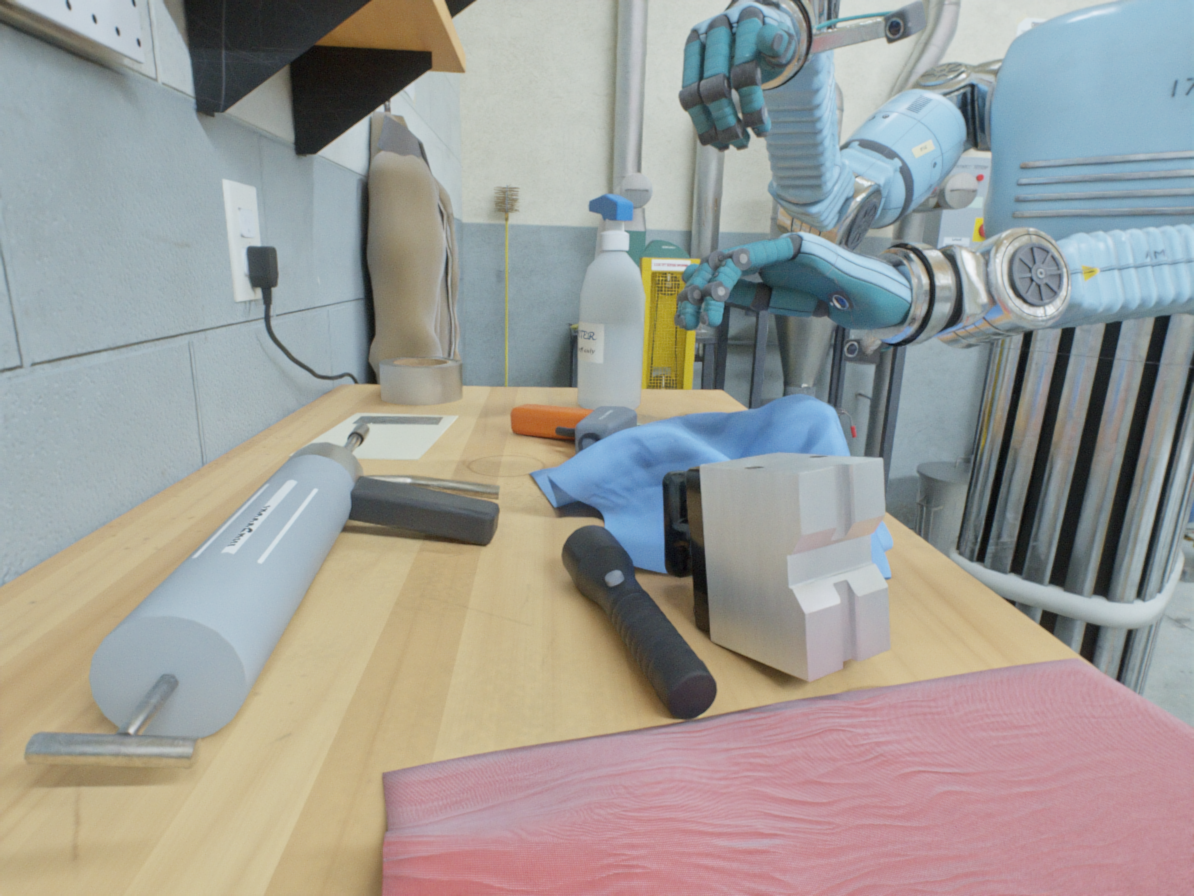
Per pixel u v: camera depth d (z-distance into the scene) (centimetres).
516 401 98.6
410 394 93.5
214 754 27.7
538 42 248.5
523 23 246.6
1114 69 74.8
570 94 253.5
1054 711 31.9
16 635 35.7
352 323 115.2
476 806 24.8
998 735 30.1
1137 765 28.5
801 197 71.1
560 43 249.1
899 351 226.0
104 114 50.6
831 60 58.7
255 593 31.0
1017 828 25.1
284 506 39.3
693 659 30.9
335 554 46.5
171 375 59.9
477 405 95.1
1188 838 24.9
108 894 21.6
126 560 44.7
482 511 48.0
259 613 30.4
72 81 47.2
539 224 264.0
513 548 48.4
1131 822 25.6
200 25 61.5
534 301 271.0
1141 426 83.5
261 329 78.6
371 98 87.3
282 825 24.4
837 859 23.5
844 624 33.3
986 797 26.6
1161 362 80.0
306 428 79.7
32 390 43.8
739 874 22.1
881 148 83.0
